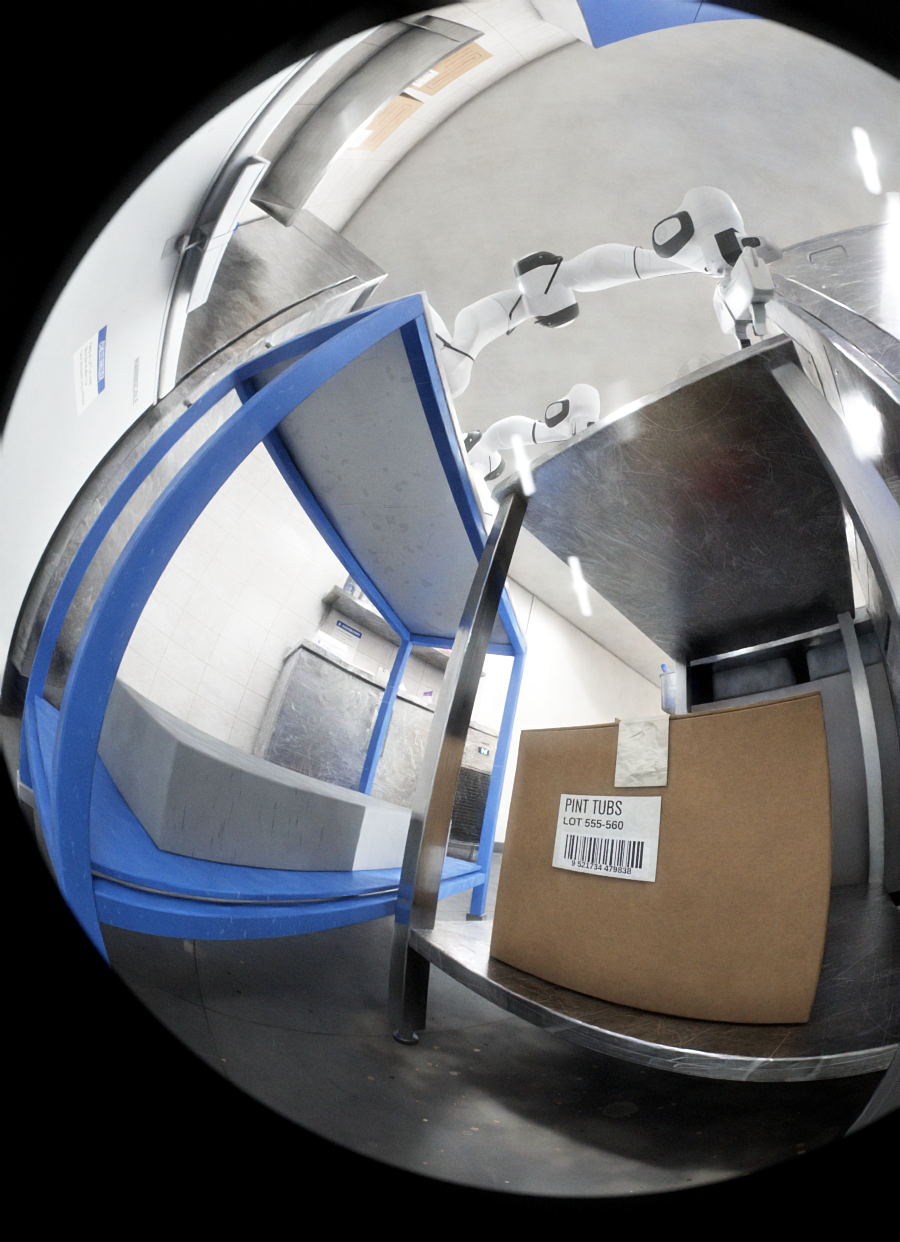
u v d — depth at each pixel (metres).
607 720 4.510
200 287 0.217
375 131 0.362
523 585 3.940
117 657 0.080
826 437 0.278
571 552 0.760
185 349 0.411
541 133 0.800
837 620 0.850
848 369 0.306
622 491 0.617
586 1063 0.193
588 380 2.074
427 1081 0.105
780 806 0.210
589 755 0.326
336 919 0.220
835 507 0.567
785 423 0.463
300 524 2.160
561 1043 0.240
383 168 0.811
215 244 0.166
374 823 0.415
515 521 0.618
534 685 3.690
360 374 0.412
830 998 0.114
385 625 2.343
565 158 0.939
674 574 0.781
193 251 0.147
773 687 1.002
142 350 0.200
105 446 0.229
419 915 0.283
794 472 0.529
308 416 0.464
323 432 0.493
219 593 1.576
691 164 0.895
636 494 0.619
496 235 1.328
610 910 0.228
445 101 0.481
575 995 0.184
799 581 0.746
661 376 1.992
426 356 0.379
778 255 0.363
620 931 0.212
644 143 0.827
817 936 0.138
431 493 0.601
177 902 0.070
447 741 0.403
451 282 1.555
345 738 1.562
